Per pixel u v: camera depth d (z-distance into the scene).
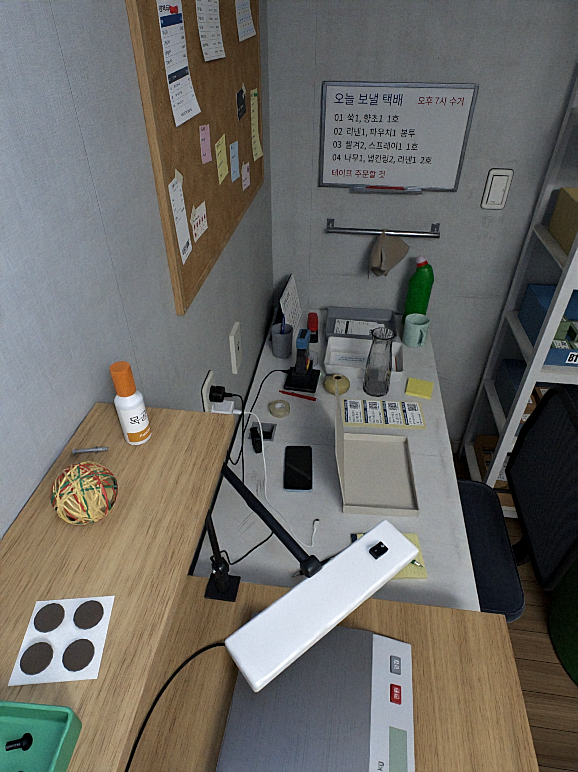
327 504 1.153
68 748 0.294
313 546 1.064
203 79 0.831
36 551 0.413
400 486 1.193
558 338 1.621
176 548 0.416
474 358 1.961
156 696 0.726
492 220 1.621
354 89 1.431
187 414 0.551
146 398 0.726
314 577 0.495
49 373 0.478
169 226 0.728
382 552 0.513
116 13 0.549
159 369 0.769
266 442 1.316
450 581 1.000
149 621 0.366
